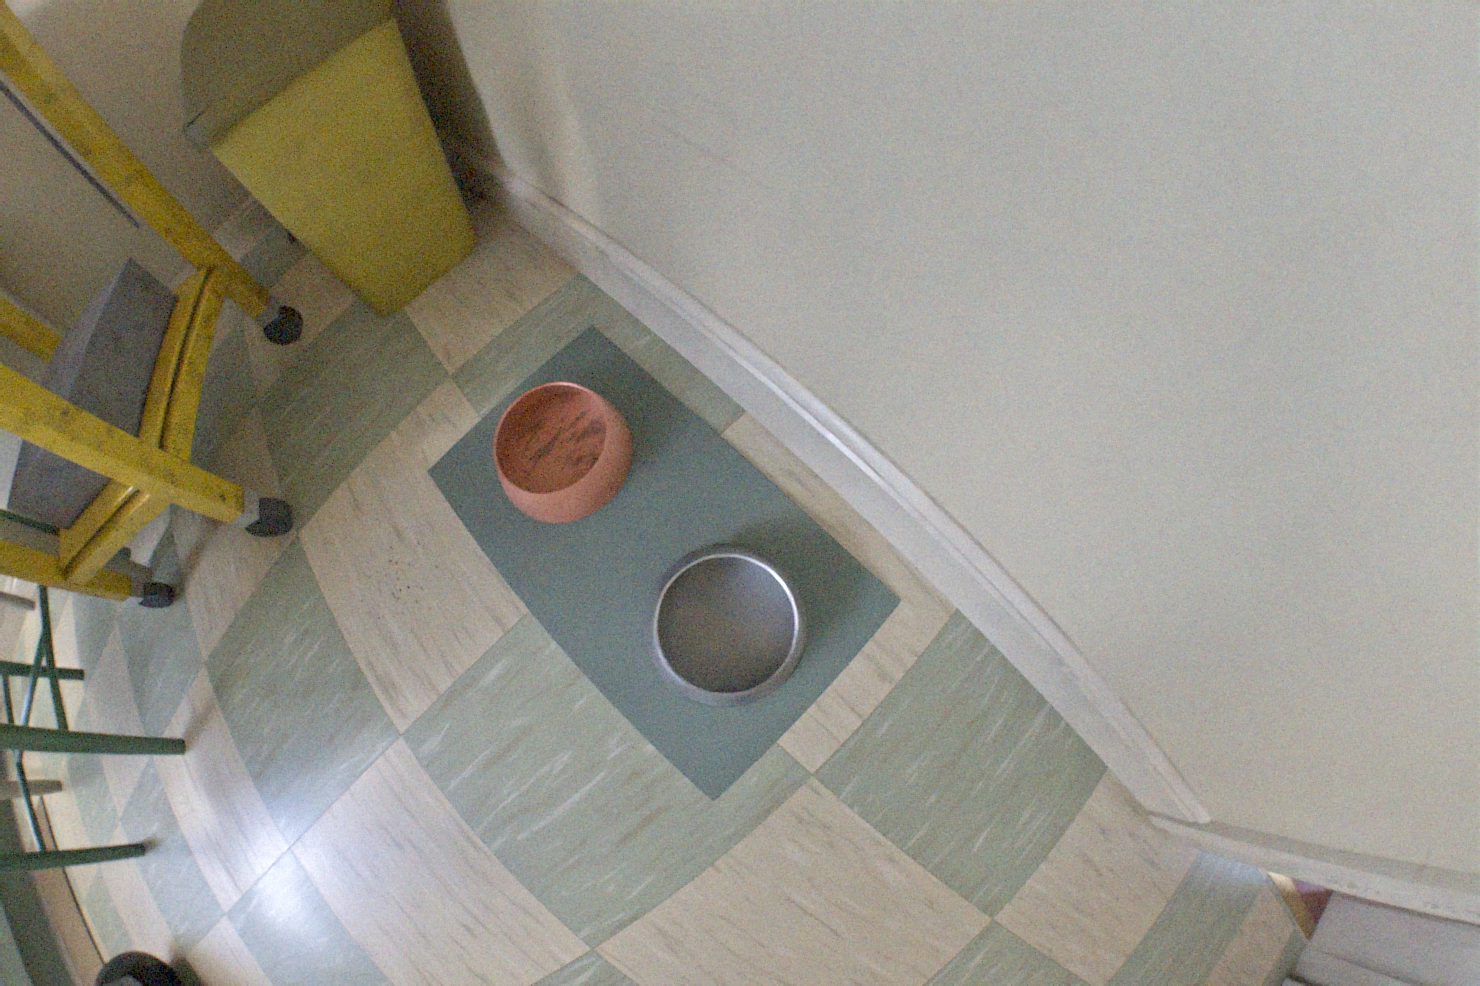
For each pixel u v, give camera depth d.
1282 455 0.095
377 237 0.433
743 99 0.196
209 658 0.381
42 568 0.171
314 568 0.429
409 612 0.416
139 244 0.410
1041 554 0.278
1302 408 0.080
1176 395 0.131
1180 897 0.260
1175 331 0.117
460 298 0.548
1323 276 0.053
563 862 0.337
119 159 0.149
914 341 0.249
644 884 0.332
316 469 0.470
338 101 0.267
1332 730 0.092
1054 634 0.311
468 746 0.373
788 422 0.427
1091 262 0.131
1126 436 0.167
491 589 0.425
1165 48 0.054
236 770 0.333
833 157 0.191
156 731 0.329
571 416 0.473
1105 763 0.347
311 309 0.567
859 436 0.365
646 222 0.371
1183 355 0.119
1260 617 0.132
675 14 0.168
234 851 0.289
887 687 0.393
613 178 0.350
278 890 0.281
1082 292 0.143
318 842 0.317
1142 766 0.285
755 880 0.333
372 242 0.432
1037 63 0.090
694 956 0.303
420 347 0.524
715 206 0.289
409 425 0.486
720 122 0.221
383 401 0.499
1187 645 0.192
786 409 0.411
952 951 0.289
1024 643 0.349
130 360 0.242
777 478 0.460
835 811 0.355
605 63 0.233
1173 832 0.292
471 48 0.309
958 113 0.128
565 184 0.422
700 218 0.313
